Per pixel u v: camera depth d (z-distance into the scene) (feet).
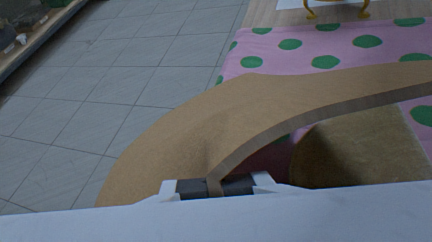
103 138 5.417
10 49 8.402
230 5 7.505
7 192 5.210
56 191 4.849
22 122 6.708
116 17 9.385
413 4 1.105
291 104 0.376
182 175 0.489
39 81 7.907
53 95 7.134
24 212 4.747
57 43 9.413
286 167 0.798
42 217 0.250
